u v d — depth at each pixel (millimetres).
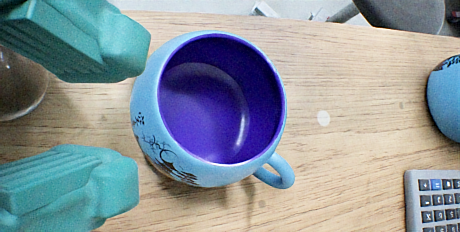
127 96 247
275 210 275
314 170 298
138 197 93
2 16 64
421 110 374
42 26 66
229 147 264
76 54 79
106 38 85
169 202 243
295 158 292
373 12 662
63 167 77
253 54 234
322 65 326
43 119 220
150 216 236
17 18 63
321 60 326
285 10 1254
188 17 279
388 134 344
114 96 243
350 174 313
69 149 93
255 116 270
